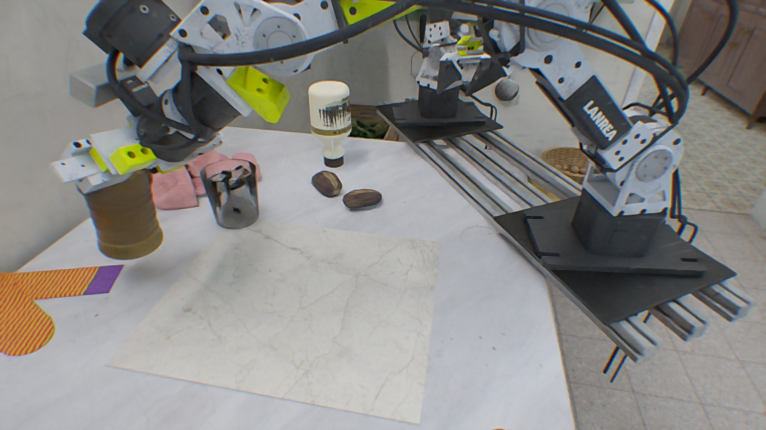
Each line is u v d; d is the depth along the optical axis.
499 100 1.937
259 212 0.708
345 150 0.908
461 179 0.748
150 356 0.467
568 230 0.596
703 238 2.060
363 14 0.339
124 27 0.327
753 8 3.227
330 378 0.446
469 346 0.485
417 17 1.783
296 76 1.549
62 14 0.630
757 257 1.943
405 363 0.462
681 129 3.188
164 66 0.347
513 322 0.515
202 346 0.479
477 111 0.982
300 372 0.452
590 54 1.757
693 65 3.980
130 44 0.335
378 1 0.335
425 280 0.572
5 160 0.574
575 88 0.411
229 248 0.625
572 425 0.409
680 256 0.551
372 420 0.411
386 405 0.422
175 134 0.395
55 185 0.651
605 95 0.415
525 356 0.474
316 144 0.932
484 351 0.480
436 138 0.882
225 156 0.844
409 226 0.679
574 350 1.504
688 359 1.477
